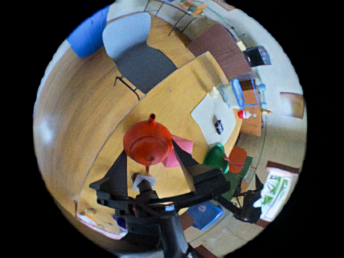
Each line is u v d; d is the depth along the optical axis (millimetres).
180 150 103
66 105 469
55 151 350
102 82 695
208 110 421
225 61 860
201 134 418
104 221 199
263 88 744
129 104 887
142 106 285
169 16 647
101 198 61
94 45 370
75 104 555
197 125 399
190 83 359
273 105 806
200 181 56
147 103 291
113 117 824
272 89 637
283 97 434
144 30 302
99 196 57
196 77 371
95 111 714
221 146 514
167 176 361
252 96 924
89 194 192
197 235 848
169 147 134
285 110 497
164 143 116
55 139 367
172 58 1023
